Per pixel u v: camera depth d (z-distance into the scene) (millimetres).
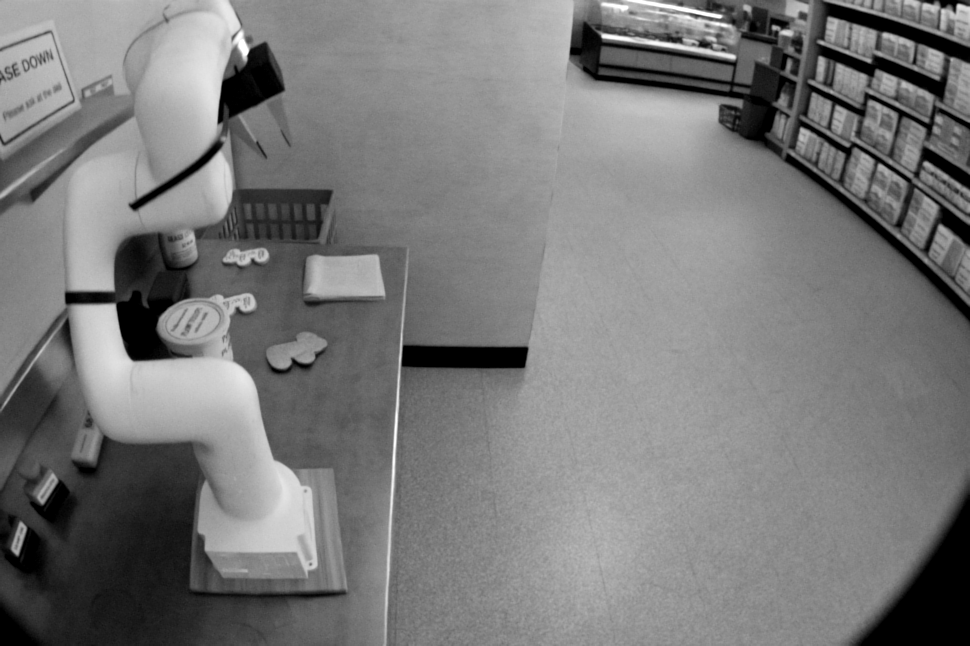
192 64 401
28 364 640
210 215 454
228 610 454
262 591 478
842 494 1411
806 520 1350
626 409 1948
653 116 5926
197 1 531
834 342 2253
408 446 1775
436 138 1717
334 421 755
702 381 2073
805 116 4609
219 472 444
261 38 1544
